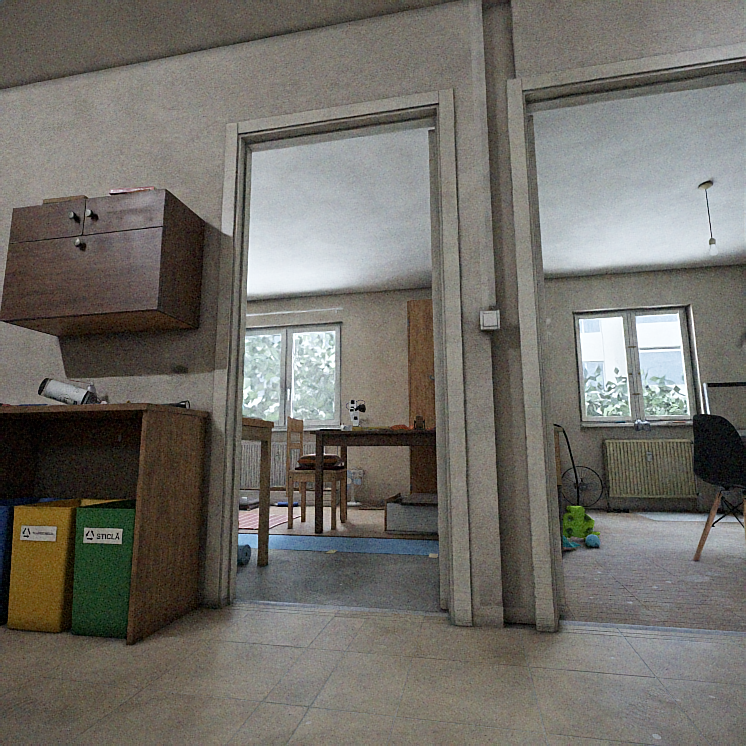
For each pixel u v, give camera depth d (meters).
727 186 3.582
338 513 4.648
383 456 5.578
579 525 3.239
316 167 3.317
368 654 1.461
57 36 2.261
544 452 1.732
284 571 2.466
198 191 2.220
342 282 5.594
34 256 1.993
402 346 5.734
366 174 3.404
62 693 1.234
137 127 2.354
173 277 1.935
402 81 2.086
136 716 1.125
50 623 1.646
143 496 1.616
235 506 2.013
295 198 3.724
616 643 1.534
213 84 2.297
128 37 2.268
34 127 2.496
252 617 1.789
